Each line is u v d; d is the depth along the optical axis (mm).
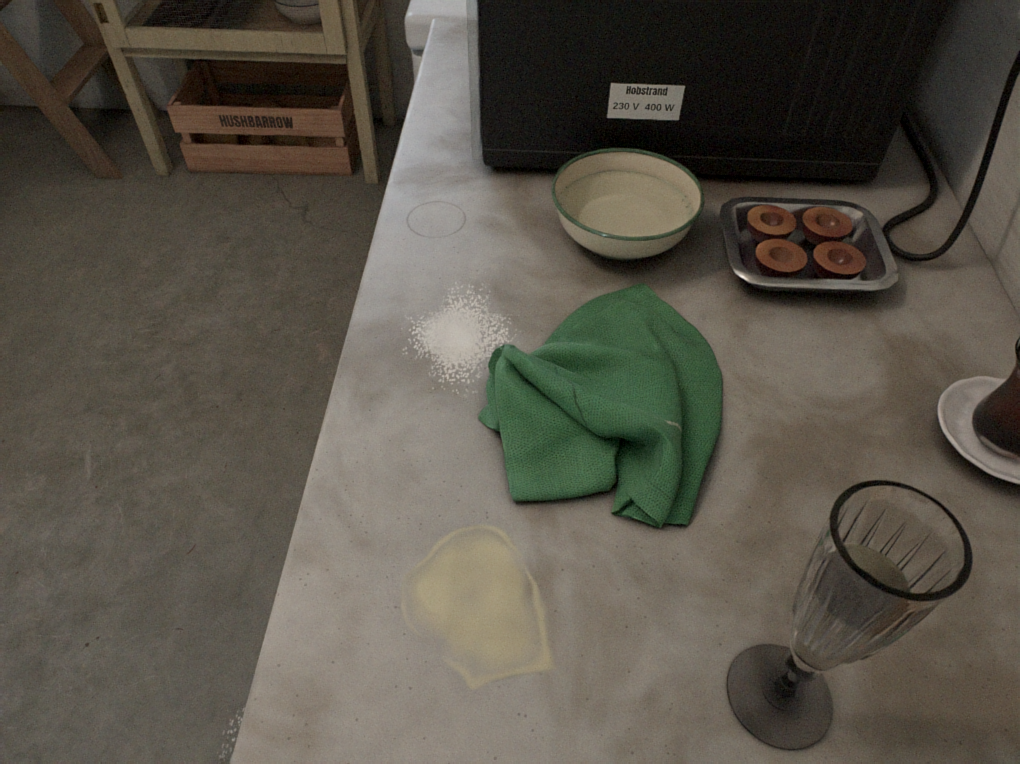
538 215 780
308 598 510
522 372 591
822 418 611
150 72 2511
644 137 782
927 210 789
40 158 2419
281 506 1599
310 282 2049
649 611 505
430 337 666
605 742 452
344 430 601
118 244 2147
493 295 702
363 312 687
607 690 472
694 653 487
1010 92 638
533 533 542
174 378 1826
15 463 1665
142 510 1590
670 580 520
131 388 1805
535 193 804
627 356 618
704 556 532
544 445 572
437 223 771
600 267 728
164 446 1697
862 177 802
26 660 1386
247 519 1578
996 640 494
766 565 527
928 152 859
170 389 1804
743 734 456
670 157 797
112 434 1717
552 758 446
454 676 477
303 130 2248
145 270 2077
